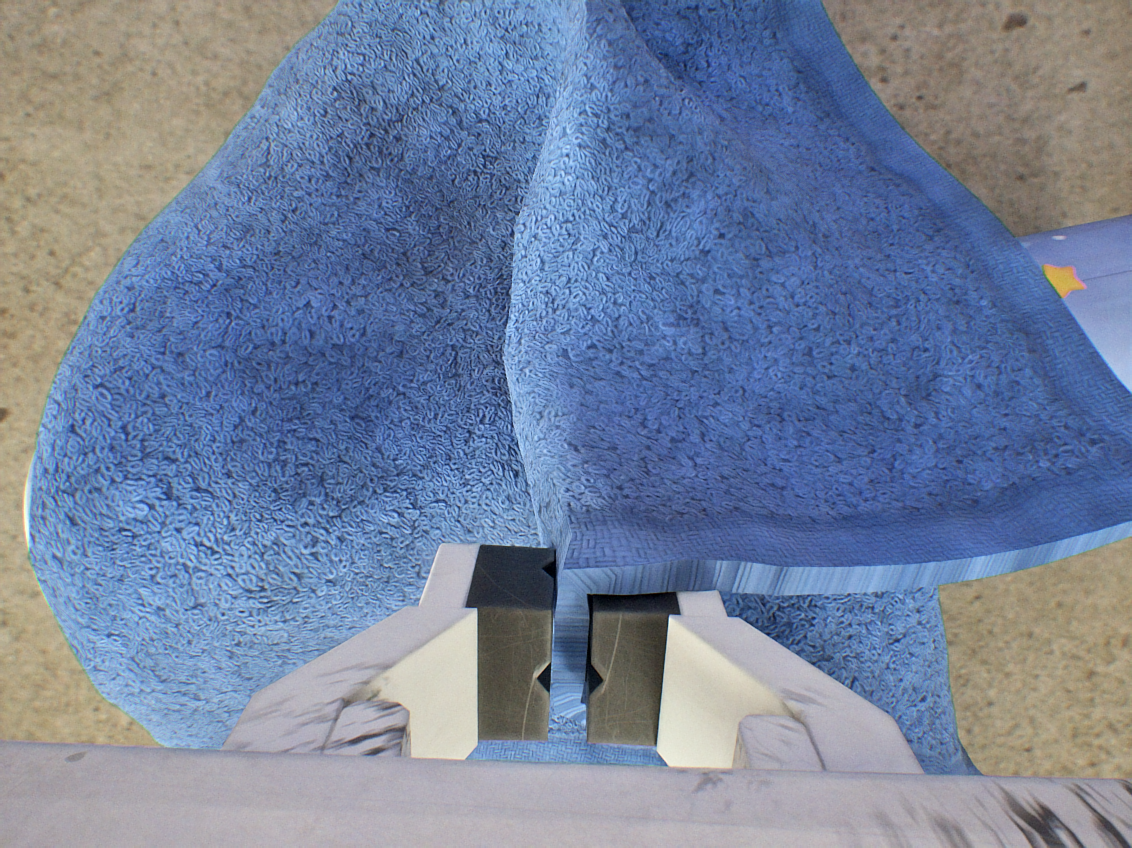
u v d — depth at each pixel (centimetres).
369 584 12.6
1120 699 18.5
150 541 11.5
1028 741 18.5
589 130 11.6
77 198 16.7
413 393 12.7
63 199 16.7
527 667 8.4
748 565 8.7
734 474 10.6
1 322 16.9
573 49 12.0
